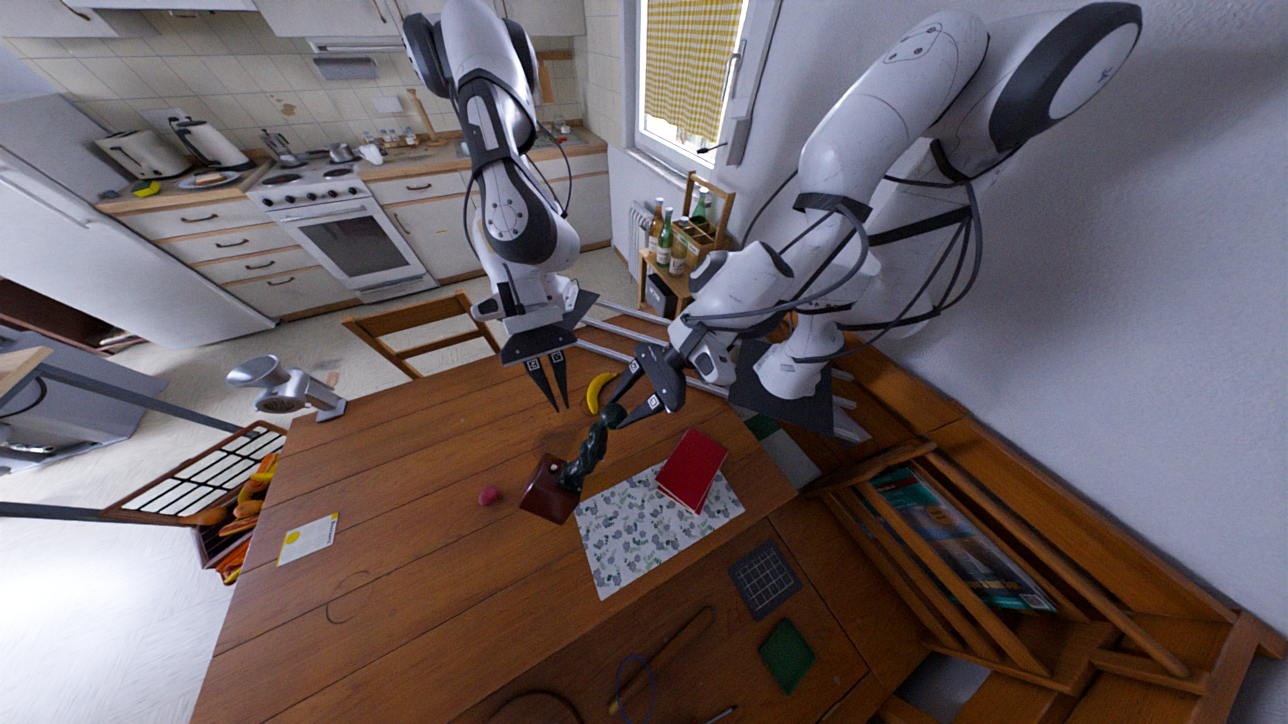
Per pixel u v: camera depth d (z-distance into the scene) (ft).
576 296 3.533
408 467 2.250
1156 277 1.397
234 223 5.025
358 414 2.549
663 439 2.417
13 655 3.193
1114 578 1.752
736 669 2.181
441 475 2.212
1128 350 1.534
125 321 5.256
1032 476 1.927
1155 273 1.396
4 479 4.403
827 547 2.693
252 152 5.591
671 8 3.849
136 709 2.951
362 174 5.230
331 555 1.877
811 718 2.029
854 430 3.274
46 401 4.219
